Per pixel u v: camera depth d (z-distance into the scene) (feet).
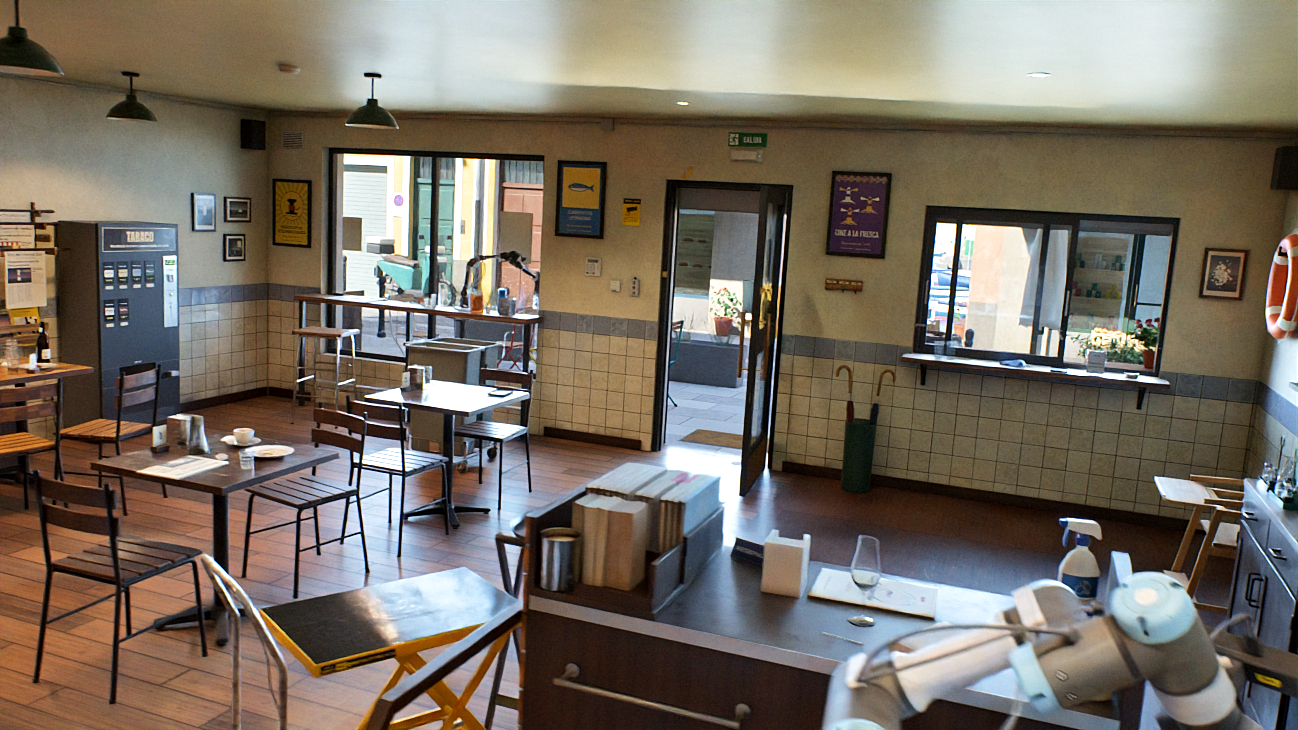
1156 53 12.501
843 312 24.008
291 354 30.285
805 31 12.366
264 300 30.237
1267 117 18.103
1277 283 19.389
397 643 9.433
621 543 7.927
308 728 11.795
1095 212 21.746
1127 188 21.464
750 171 24.441
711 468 24.938
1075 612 3.016
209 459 13.928
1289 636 11.256
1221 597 17.891
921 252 23.285
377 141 28.277
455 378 22.894
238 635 9.819
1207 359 21.284
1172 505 21.861
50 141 23.266
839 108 20.552
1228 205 20.812
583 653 7.860
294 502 15.455
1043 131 21.938
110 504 11.830
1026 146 22.099
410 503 20.691
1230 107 17.057
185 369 27.695
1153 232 22.336
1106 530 21.578
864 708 3.208
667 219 25.475
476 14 12.479
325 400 30.015
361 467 16.425
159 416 25.215
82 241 23.250
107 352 23.600
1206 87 15.010
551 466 24.260
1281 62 12.629
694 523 8.417
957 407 23.292
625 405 26.404
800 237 24.178
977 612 8.099
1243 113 17.740
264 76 20.679
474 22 13.045
